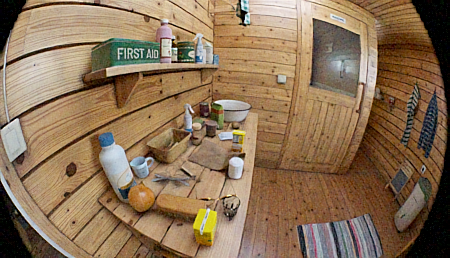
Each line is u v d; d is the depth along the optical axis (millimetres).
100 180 365
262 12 1033
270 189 1316
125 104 426
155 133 686
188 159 621
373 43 699
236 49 1251
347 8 684
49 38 112
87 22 214
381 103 1311
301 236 771
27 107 98
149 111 620
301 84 1201
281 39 1097
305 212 991
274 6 972
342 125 1195
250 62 1265
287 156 1518
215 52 1315
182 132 713
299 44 1054
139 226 297
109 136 306
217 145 703
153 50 383
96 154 355
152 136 665
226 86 1420
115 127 436
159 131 718
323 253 559
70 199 225
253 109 1432
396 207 475
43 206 111
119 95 411
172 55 579
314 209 999
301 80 1187
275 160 1576
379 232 405
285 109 1335
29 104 104
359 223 651
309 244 681
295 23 985
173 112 831
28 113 104
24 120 90
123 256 384
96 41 278
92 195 320
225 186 484
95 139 351
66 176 228
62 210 180
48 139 176
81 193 275
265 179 1459
